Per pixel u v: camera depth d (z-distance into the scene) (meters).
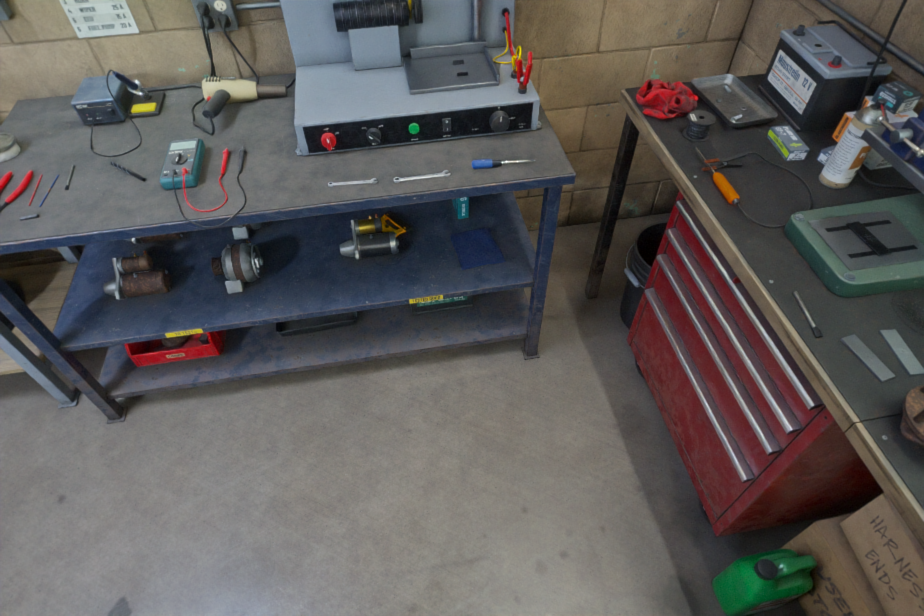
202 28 1.586
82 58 1.716
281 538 1.721
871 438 0.932
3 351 1.931
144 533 1.738
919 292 1.131
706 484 1.575
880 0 1.469
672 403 1.713
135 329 1.739
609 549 1.685
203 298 1.817
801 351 1.055
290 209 1.398
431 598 1.606
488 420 1.970
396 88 1.565
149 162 1.528
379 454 1.894
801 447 1.152
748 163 1.416
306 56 1.640
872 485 1.426
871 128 1.059
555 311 2.284
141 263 1.779
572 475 1.836
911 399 0.915
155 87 1.789
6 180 1.472
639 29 1.949
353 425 1.966
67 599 1.620
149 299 1.818
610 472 1.840
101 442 1.939
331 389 2.062
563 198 2.478
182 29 1.705
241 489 1.823
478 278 1.854
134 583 1.645
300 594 1.619
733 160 1.425
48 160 1.542
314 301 1.801
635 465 1.854
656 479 1.822
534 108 1.537
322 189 1.440
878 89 1.348
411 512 1.766
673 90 1.616
